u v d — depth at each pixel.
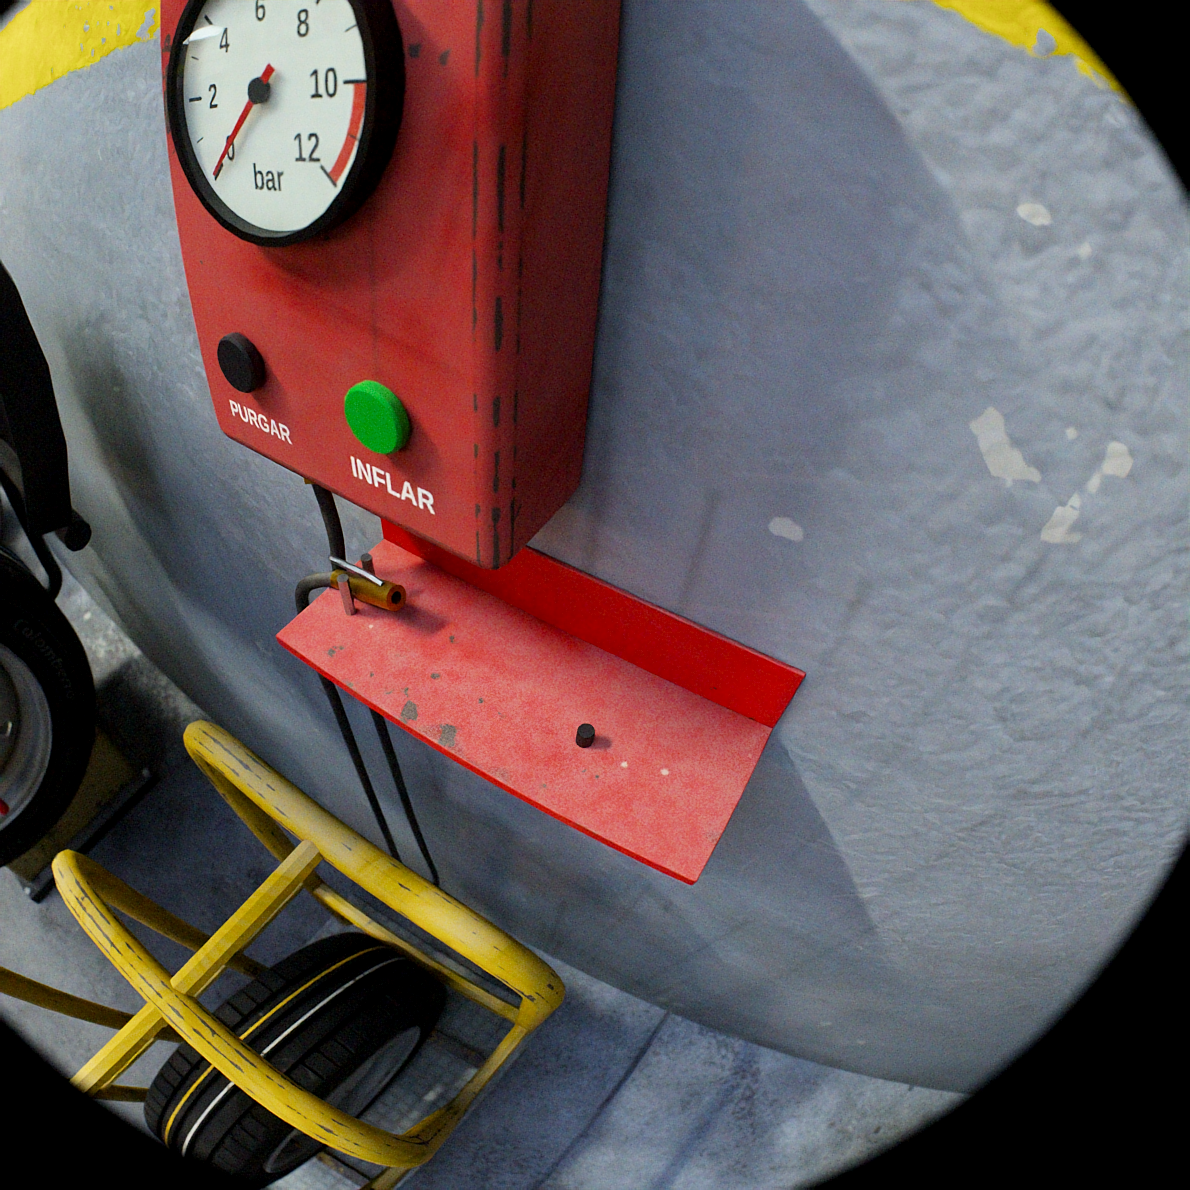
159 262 0.479
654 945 0.786
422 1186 0.710
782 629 0.345
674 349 0.288
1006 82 0.139
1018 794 0.303
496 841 0.815
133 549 1.035
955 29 0.138
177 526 0.801
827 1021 0.702
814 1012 0.696
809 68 0.181
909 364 0.229
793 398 0.269
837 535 0.294
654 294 0.278
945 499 0.250
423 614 0.453
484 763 0.371
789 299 0.245
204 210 0.274
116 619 1.661
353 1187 0.679
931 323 0.214
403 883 0.453
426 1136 0.383
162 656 1.467
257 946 1.112
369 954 0.782
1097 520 0.205
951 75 0.151
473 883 1.045
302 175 0.219
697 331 0.277
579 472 0.345
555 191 0.216
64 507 0.594
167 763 1.427
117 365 0.646
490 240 0.208
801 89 0.189
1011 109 0.145
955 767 0.324
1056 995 0.384
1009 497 0.230
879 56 0.163
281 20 0.177
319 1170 0.700
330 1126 0.295
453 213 0.206
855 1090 0.836
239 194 0.243
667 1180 0.725
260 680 0.981
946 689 0.301
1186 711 0.201
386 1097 0.872
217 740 0.537
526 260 0.220
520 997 1.087
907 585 0.285
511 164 0.191
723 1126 0.823
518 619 0.453
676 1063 0.958
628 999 1.083
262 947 1.113
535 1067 0.960
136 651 1.675
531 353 0.251
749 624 0.357
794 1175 0.685
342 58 0.178
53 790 0.817
